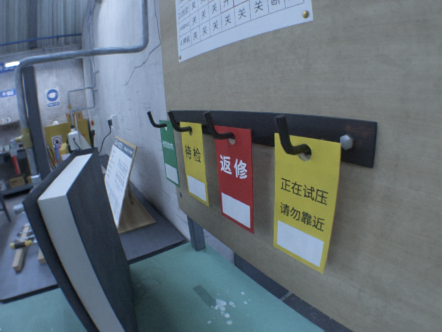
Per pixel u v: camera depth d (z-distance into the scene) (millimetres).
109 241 367
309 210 205
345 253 218
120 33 985
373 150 171
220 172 316
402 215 161
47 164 487
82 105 4125
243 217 295
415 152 145
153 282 487
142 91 823
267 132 271
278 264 314
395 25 130
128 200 1042
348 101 184
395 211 167
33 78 423
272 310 396
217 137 263
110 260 329
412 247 156
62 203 220
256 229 340
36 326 319
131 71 908
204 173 354
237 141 270
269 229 315
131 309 365
